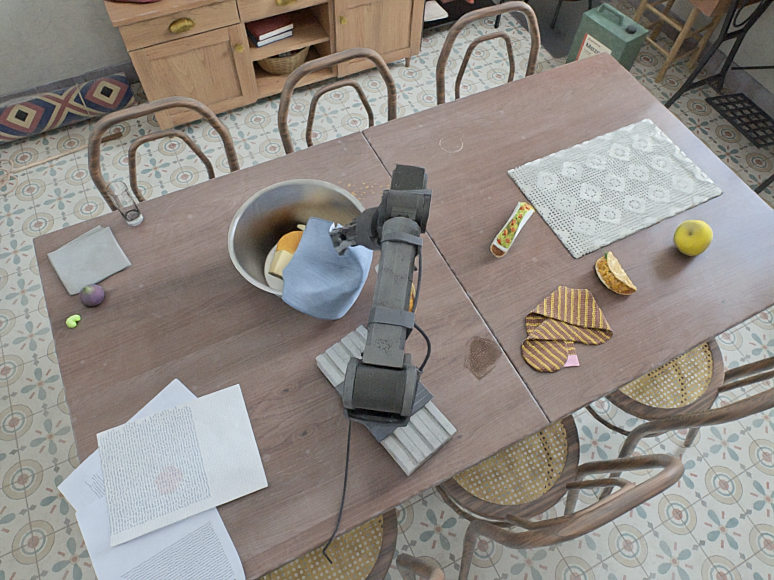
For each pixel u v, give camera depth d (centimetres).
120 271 123.2
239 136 249.8
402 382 64.4
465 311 121.2
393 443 101.8
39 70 240.9
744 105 257.6
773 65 256.1
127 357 112.8
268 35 234.7
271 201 121.9
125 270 123.4
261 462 103.1
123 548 94.6
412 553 164.8
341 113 259.8
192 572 93.3
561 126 152.2
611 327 120.5
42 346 194.2
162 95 225.0
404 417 71.5
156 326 116.6
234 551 95.1
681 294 125.5
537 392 112.2
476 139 148.4
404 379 64.6
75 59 244.4
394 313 69.1
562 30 298.9
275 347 115.2
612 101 158.3
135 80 263.9
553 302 121.2
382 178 140.1
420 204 78.3
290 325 117.9
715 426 188.1
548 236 132.6
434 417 104.8
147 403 108.0
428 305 121.6
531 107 155.7
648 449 183.4
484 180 141.0
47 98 236.1
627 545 168.0
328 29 239.5
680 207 138.7
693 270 129.1
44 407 183.1
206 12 205.2
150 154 242.3
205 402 108.5
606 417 188.4
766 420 189.9
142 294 120.4
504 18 303.0
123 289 120.9
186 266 124.5
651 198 139.3
